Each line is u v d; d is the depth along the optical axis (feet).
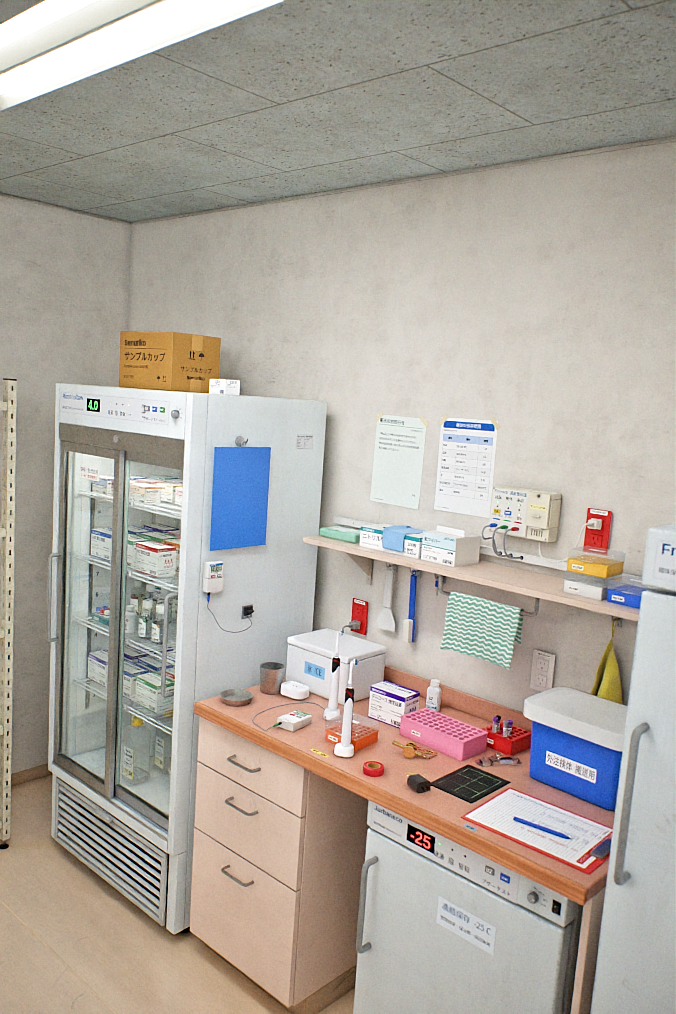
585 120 6.766
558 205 7.756
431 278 8.777
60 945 8.947
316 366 9.986
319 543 9.041
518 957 6.136
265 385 10.614
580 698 7.349
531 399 8.060
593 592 7.088
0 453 11.467
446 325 8.682
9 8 5.134
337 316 9.711
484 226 8.306
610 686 7.448
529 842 6.166
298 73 6.181
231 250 10.911
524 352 8.083
